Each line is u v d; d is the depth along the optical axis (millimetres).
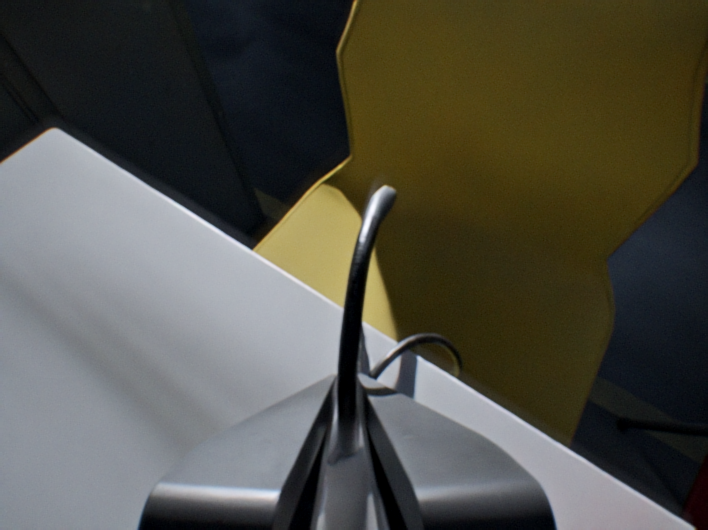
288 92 1643
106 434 255
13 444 256
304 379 263
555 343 547
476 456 78
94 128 761
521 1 456
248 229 1240
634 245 1152
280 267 645
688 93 401
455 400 248
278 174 1412
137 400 264
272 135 1518
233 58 1804
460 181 637
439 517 64
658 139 445
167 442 249
